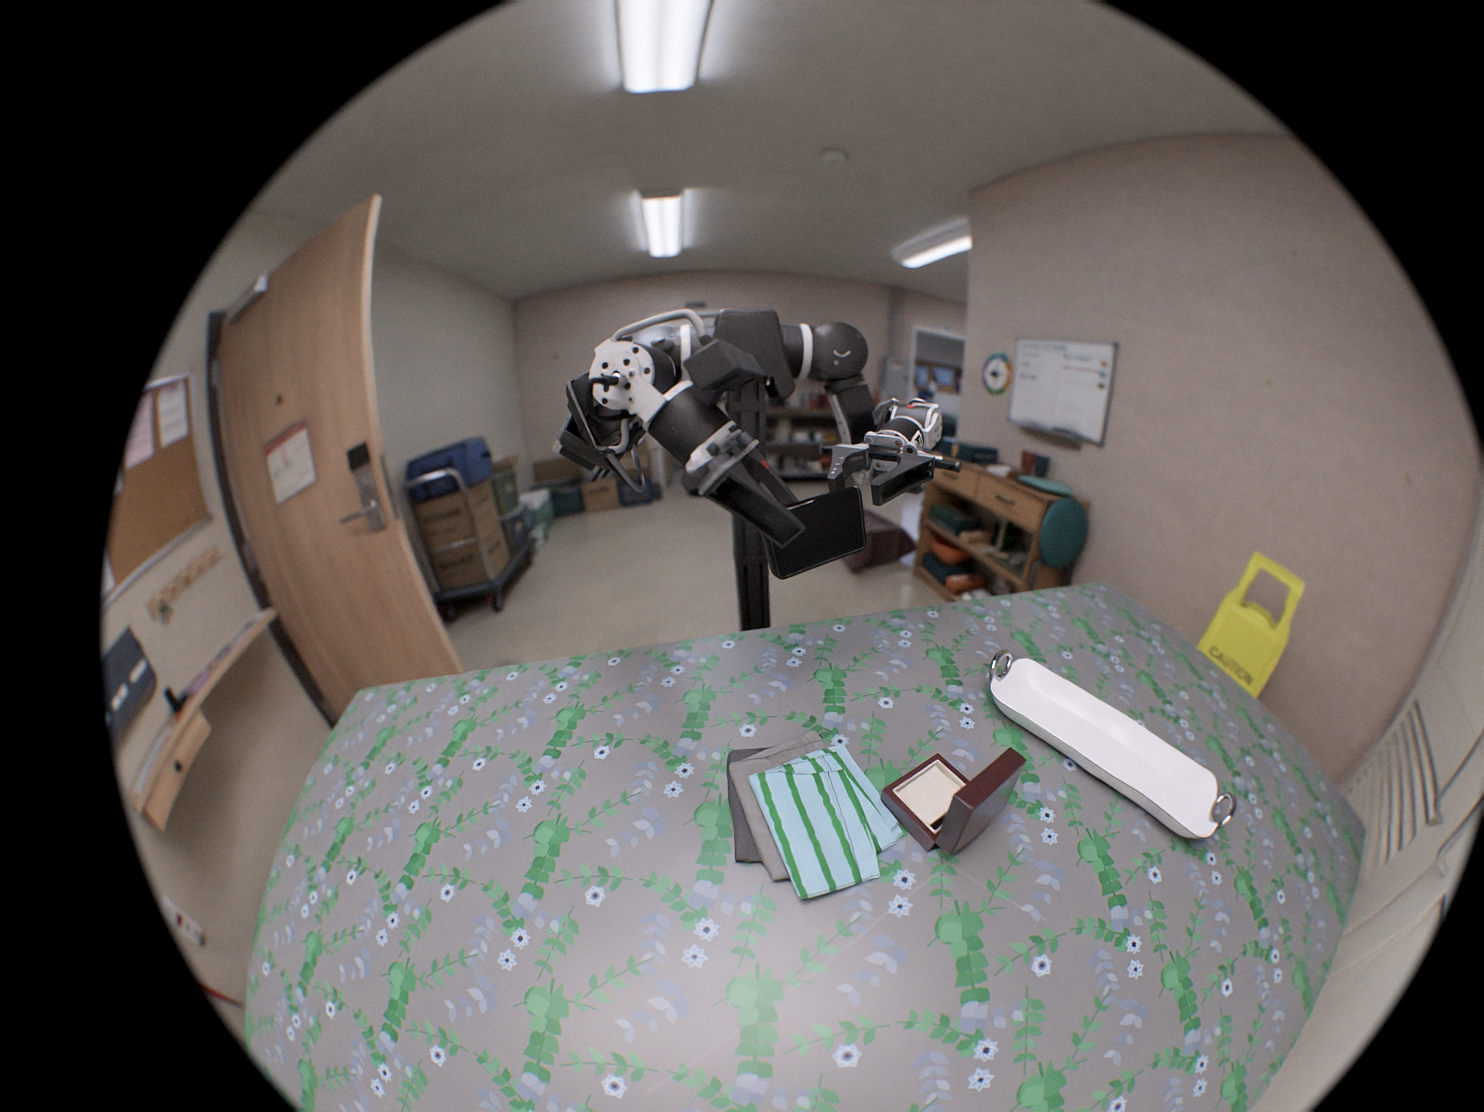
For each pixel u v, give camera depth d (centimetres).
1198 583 96.4
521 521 226.6
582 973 19.7
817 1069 15.5
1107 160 45.6
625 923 24.0
